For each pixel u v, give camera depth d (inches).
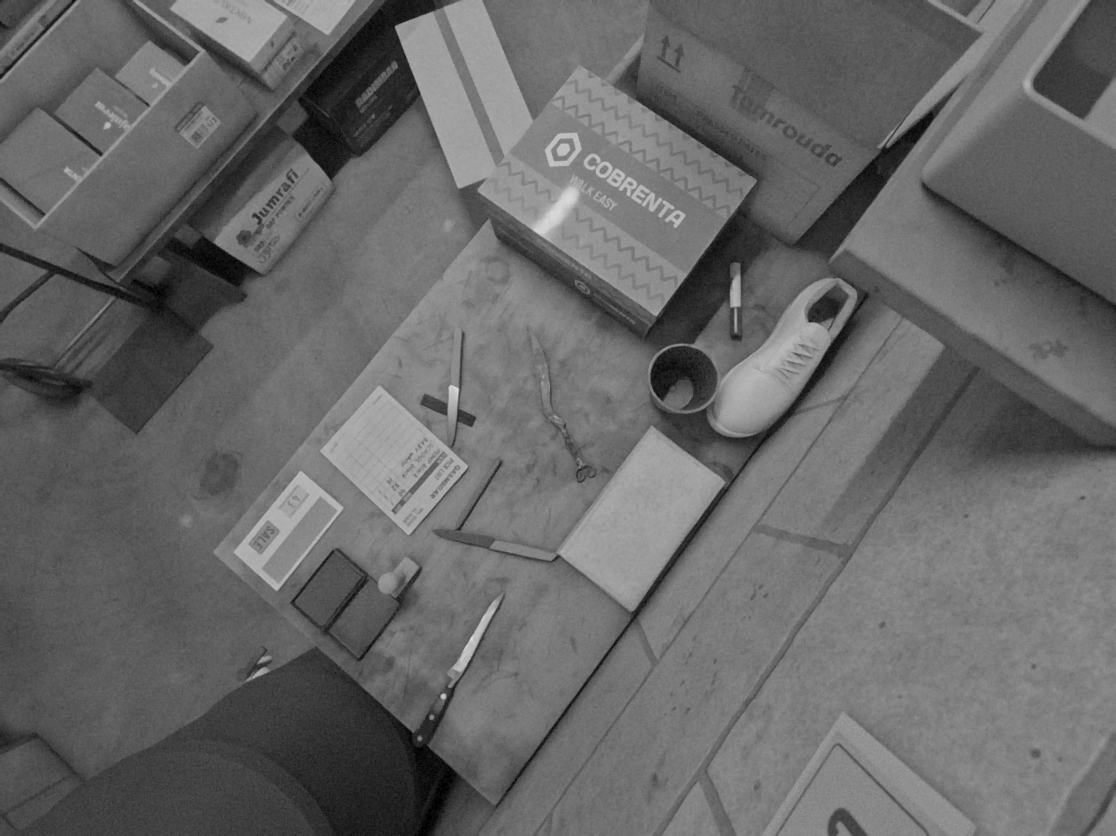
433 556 30.72
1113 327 9.35
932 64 18.09
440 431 31.78
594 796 18.98
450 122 59.16
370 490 31.14
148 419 67.28
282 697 33.40
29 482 66.71
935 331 9.98
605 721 23.12
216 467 66.27
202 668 62.77
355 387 32.33
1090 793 6.59
